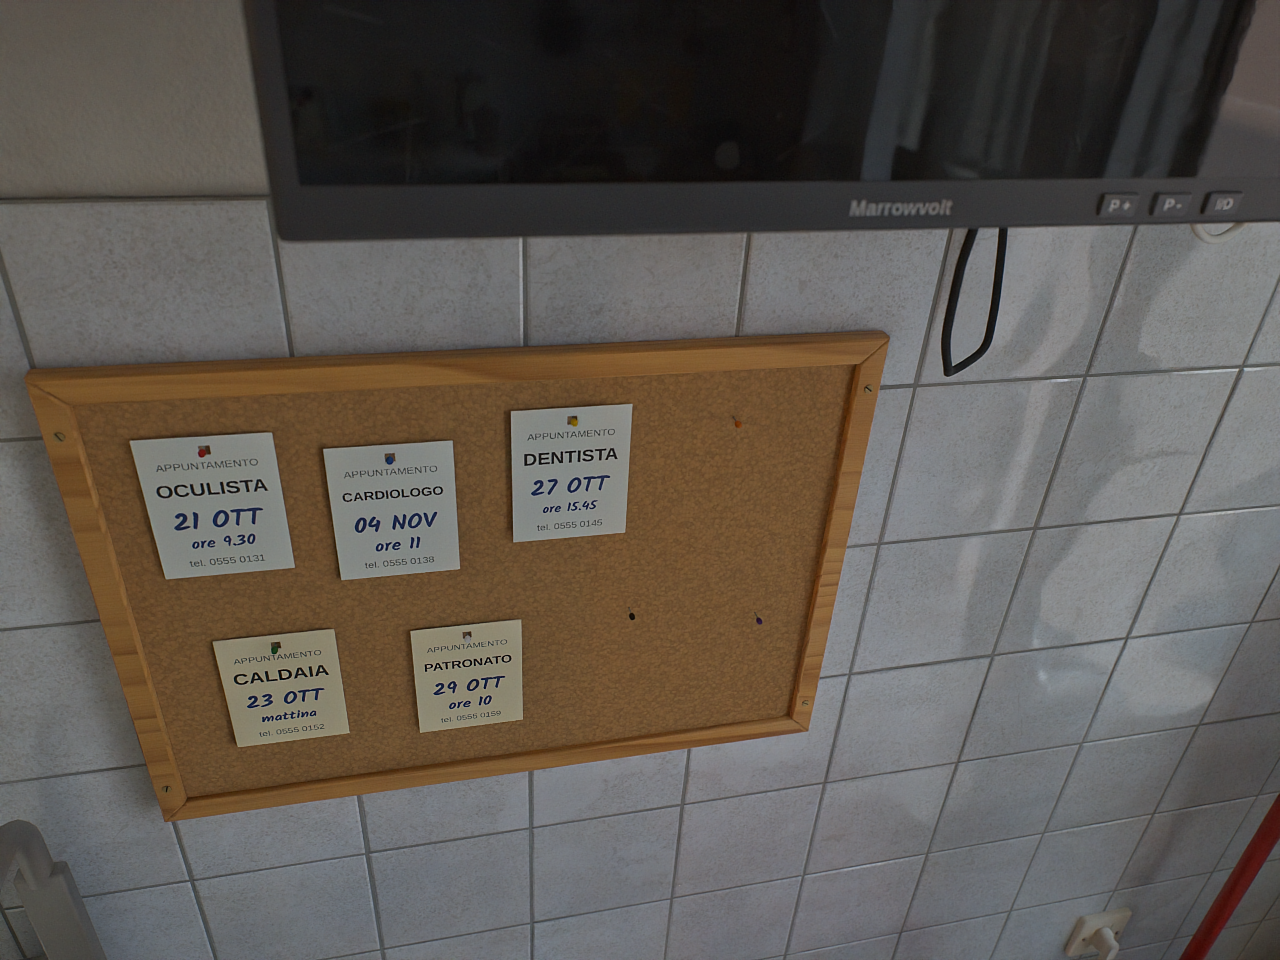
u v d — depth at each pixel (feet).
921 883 3.657
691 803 3.098
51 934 2.581
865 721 3.066
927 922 3.820
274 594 2.268
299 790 2.595
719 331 2.206
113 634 2.204
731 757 3.013
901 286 2.251
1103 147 1.468
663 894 3.319
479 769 2.707
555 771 2.866
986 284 2.298
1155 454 2.727
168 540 2.120
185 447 2.014
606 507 2.338
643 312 2.137
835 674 2.919
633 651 2.626
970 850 3.611
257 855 2.772
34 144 1.722
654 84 1.270
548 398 2.156
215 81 1.734
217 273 1.888
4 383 1.907
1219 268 2.429
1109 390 2.564
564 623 2.518
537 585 2.431
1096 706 3.313
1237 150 1.523
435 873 2.991
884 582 2.756
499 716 2.629
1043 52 1.367
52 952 2.618
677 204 1.366
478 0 1.172
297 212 1.257
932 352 2.369
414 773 2.659
